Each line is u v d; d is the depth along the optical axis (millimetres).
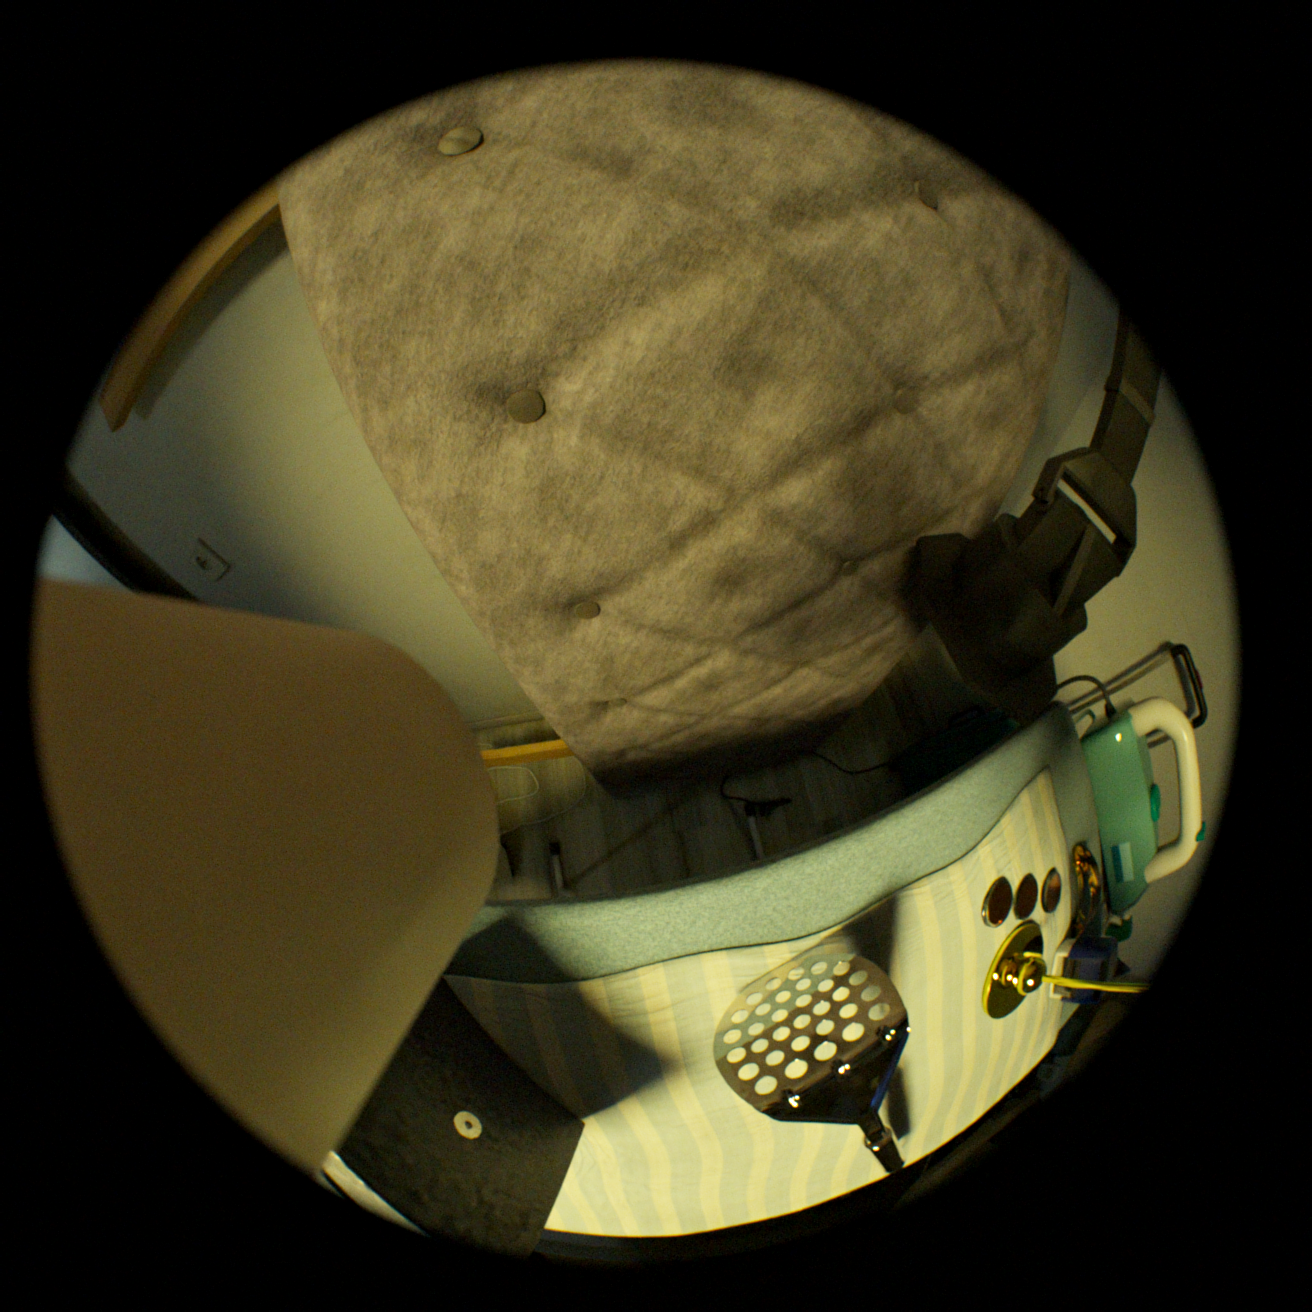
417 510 193
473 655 699
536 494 206
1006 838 120
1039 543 114
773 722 669
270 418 155
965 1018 64
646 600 311
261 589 343
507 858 888
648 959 132
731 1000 114
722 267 95
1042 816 115
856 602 359
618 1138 64
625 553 262
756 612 348
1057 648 120
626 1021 113
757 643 398
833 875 141
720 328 126
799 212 54
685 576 292
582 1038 108
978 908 105
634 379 151
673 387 157
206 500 167
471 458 174
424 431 149
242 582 309
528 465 189
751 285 101
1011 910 94
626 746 606
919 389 150
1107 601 219
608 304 112
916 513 247
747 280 99
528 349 127
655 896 150
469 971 128
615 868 892
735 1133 59
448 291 84
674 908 144
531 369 141
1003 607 150
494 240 66
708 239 79
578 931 141
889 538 275
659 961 131
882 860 139
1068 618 104
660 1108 78
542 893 865
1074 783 115
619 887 865
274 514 255
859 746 975
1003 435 156
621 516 233
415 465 164
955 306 71
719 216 66
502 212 52
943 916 111
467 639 640
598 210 61
